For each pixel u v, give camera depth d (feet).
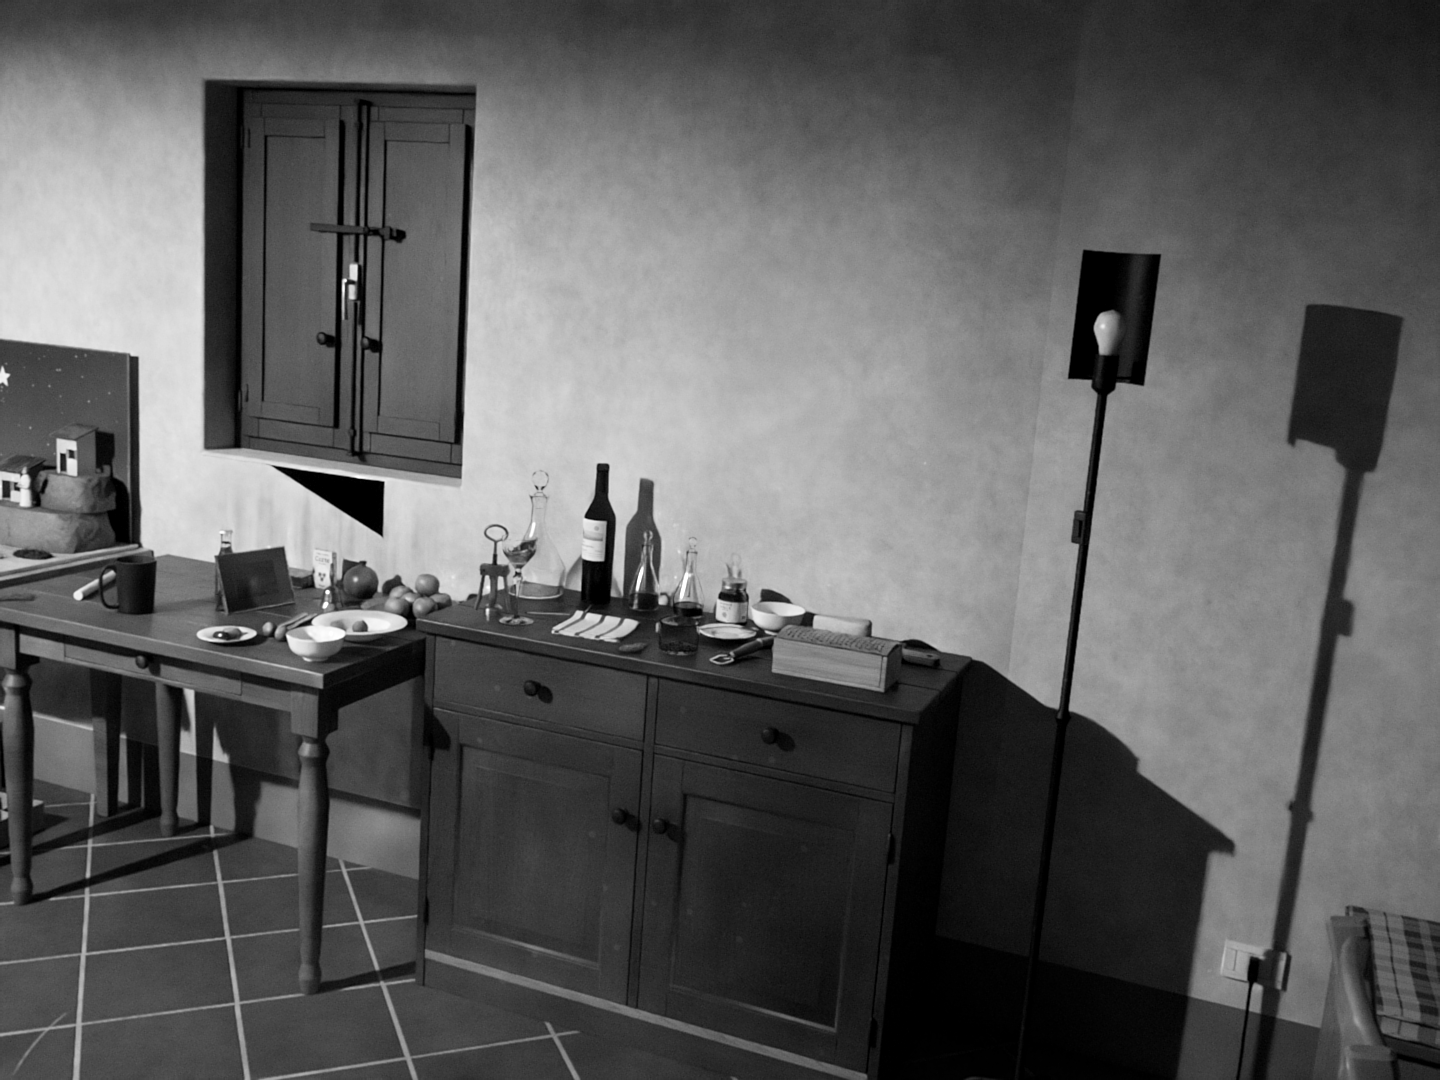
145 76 11.735
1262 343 8.770
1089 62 8.911
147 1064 8.972
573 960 9.649
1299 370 8.712
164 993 9.826
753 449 10.166
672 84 9.988
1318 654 8.916
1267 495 8.891
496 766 9.659
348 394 11.799
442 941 10.045
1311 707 8.979
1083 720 9.547
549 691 9.394
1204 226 8.797
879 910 8.720
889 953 8.737
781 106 9.711
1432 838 8.819
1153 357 9.028
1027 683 9.656
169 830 12.358
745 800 8.960
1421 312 8.411
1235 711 9.160
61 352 12.397
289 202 11.745
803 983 9.000
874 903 8.725
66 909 10.931
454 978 10.070
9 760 10.670
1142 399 9.092
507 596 9.858
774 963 9.058
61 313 12.471
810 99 9.627
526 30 10.356
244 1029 9.451
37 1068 8.844
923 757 8.855
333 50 11.007
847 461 9.910
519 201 10.586
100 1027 9.349
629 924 9.427
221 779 12.569
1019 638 9.631
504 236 10.678
